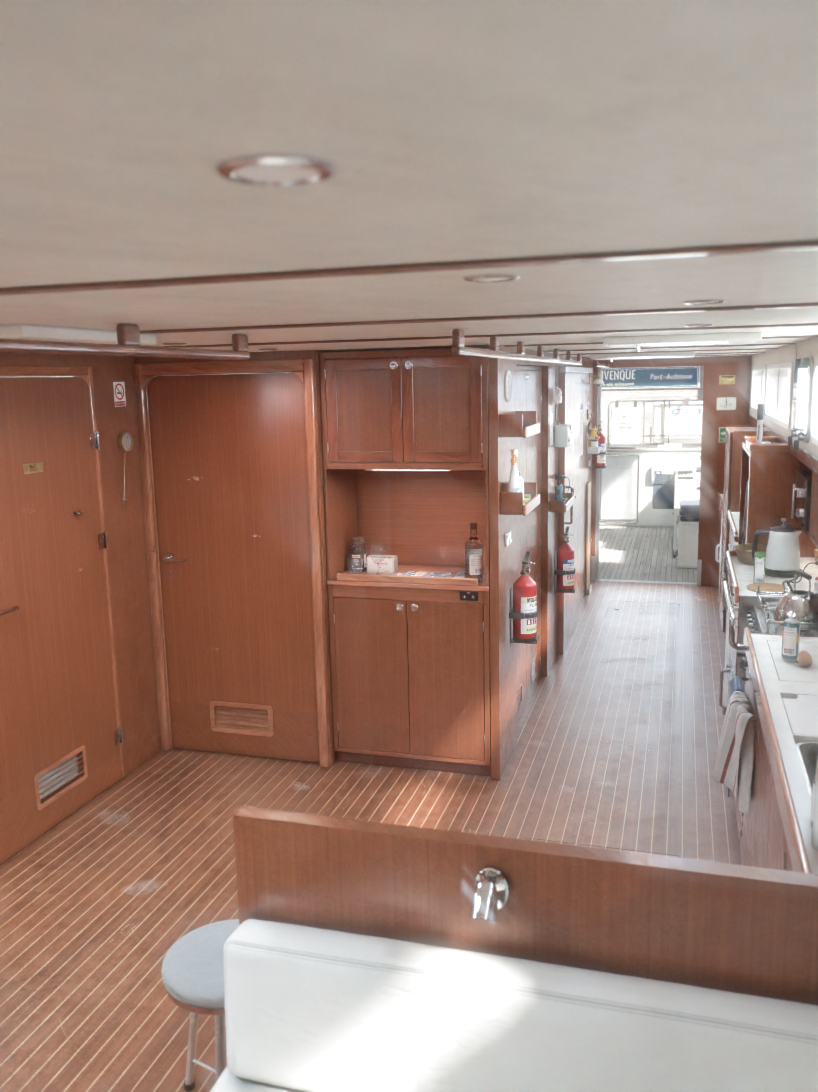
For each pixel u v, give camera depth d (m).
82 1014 2.743
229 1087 1.815
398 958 1.718
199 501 4.439
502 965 1.691
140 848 3.720
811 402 3.936
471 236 0.935
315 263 1.120
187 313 1.857
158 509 4.510
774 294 1.714
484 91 0.464
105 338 2.349
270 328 2.307
